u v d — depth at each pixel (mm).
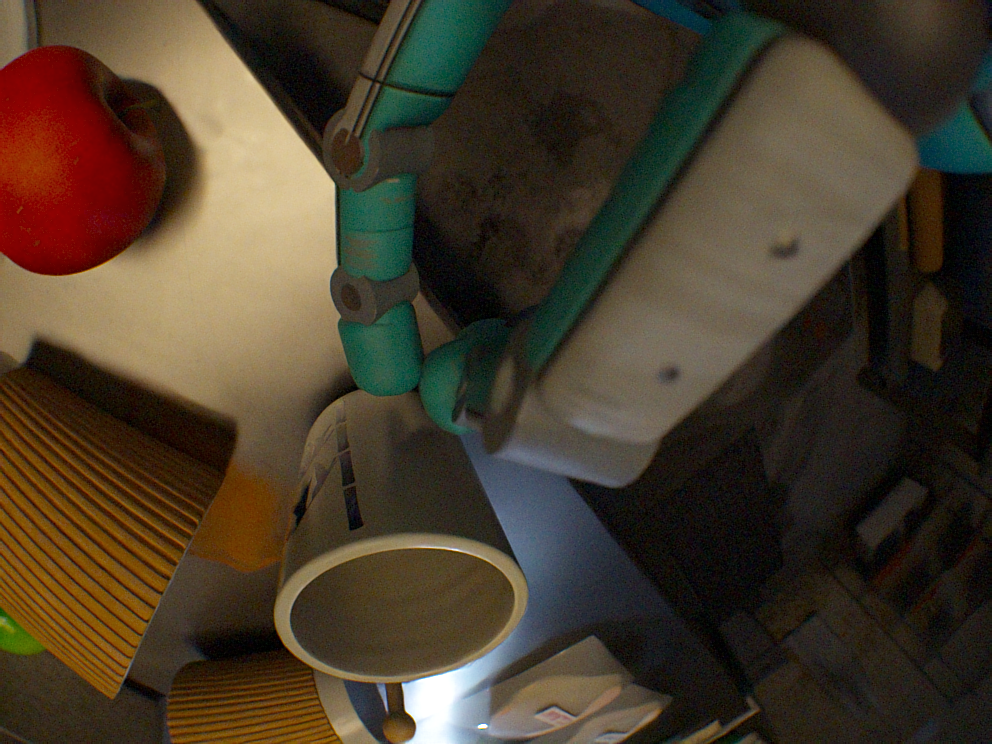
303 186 144
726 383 1538
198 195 133
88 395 148
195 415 168
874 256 1514
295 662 212
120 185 88
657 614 354
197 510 127
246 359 165
